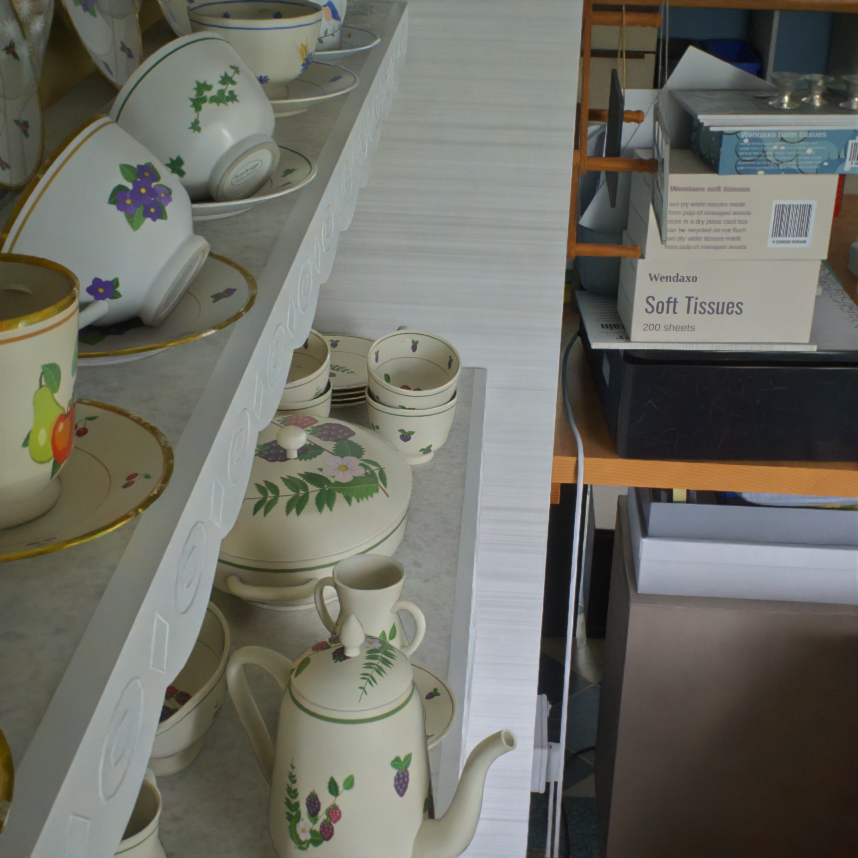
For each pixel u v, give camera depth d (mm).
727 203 1815
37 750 380
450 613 1129
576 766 2833
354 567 965
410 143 1461
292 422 1221
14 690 404
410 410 1304
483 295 1525
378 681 803
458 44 1417
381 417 1318
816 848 2441
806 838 2433
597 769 2738
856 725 2331
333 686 799
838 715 2325
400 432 1316
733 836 2440
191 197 784
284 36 957
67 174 582
